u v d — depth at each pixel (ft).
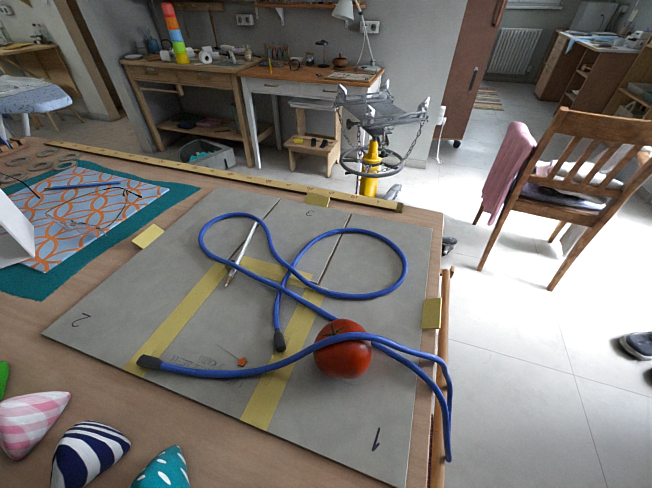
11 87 3.377
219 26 7.552
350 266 1.467
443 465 1.137
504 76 15.557
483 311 4.559
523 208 4.369
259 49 7.584
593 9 12.019
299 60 7.019
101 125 10.770
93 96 10.577
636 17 10.908
